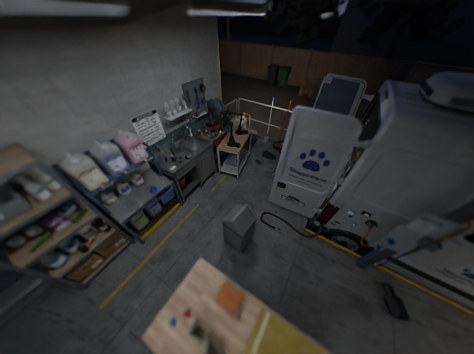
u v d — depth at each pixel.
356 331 1.930
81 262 2.016
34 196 1.553
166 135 2.851
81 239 2.097
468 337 1.921
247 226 2.123
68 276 1.945
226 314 1.366
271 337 1.274
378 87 8.371
